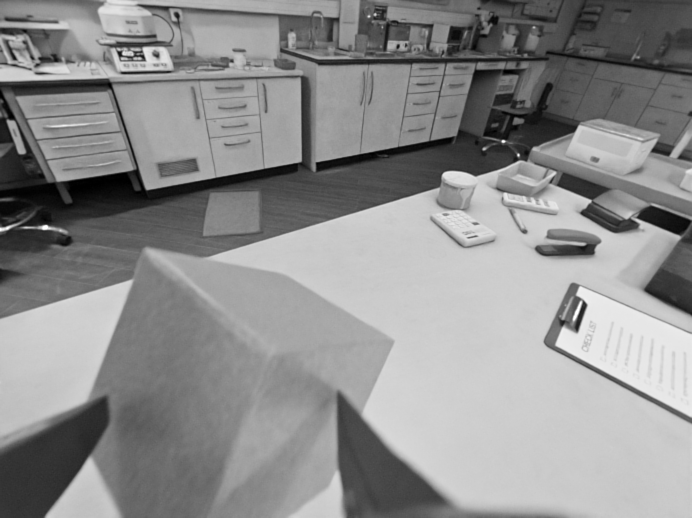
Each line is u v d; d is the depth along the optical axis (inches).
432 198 39.06
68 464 3.82
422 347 21.62
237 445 3.39
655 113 172.01
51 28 74.41
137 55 77.44
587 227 36.28
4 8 74.60
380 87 116.24
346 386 4.91
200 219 89.67
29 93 67.56
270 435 3.80
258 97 96.35
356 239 31.02
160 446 3.95
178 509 3.62
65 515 13.50
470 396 19.09
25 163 72.57
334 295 24.85
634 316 25.24
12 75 67.40
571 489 15.66
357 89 111.26
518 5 167.78
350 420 3.80
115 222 85.53
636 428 18.31
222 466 3.38
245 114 96.66
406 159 137.44
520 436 17.48
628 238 35.03
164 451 3.90
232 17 100.33
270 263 27.27
